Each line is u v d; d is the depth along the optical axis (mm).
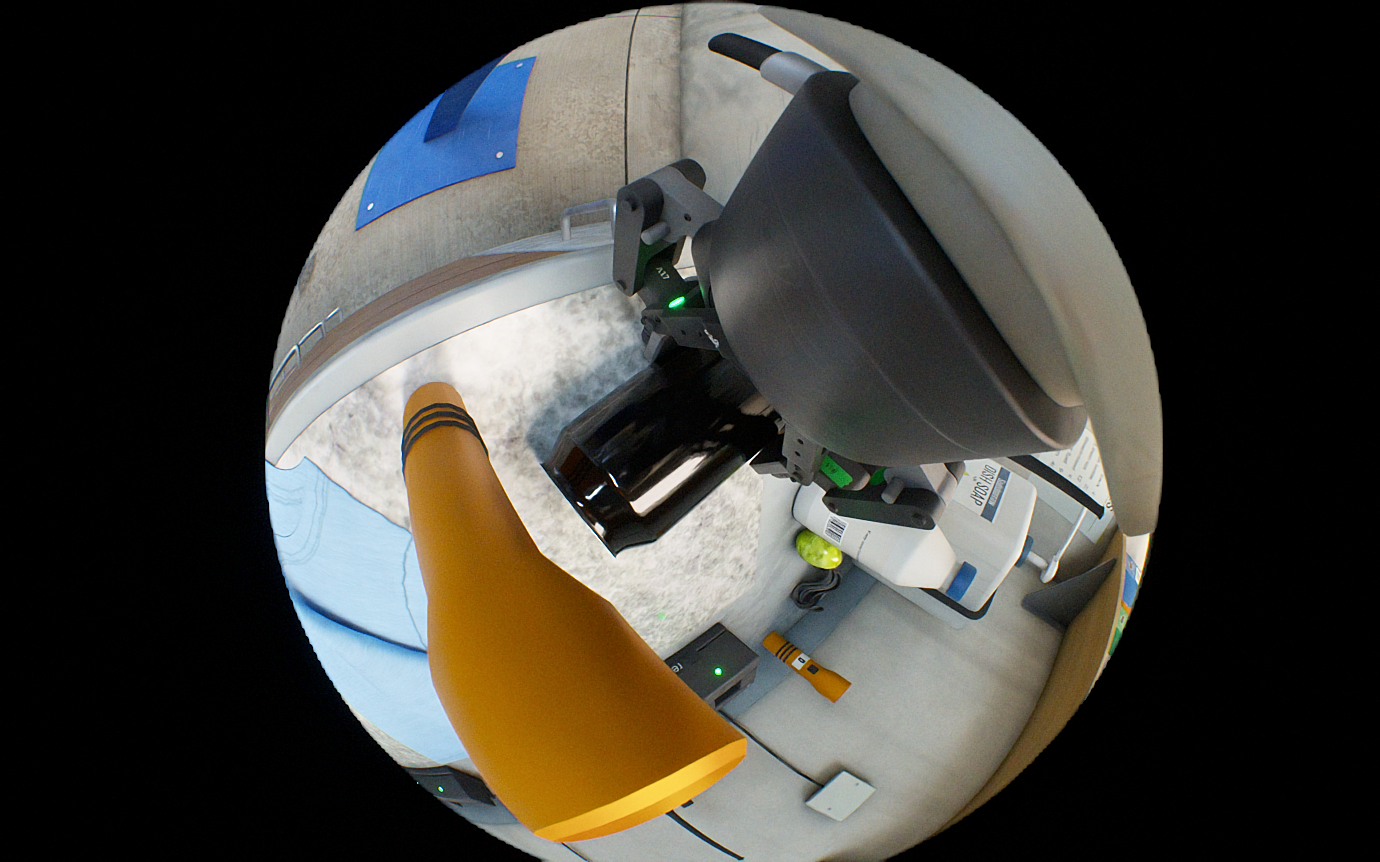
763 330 56
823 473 152
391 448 121
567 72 543
